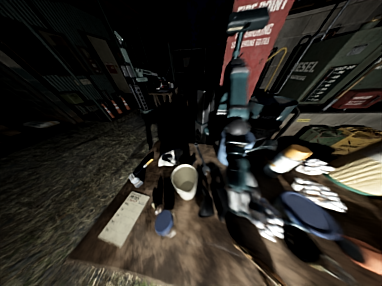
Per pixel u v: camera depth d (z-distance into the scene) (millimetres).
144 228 342
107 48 4104
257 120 1309
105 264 293
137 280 748
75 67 4444
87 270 802
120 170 1469
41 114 2726
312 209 316
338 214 371
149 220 357
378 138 1341
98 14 3387
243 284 261
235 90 314
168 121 2726
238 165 223
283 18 868
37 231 1004
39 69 2223
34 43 3757
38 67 2228
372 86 1426
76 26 3027
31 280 807
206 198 374
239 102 294
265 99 1398
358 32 1149
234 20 485
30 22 2396
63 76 2782
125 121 2784
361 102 1413
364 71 1335
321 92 1497
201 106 712
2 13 2168
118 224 354
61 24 2782
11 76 1943
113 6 3065
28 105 2551
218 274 271
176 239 318
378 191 399
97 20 3509
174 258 291
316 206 322
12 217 1111
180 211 374
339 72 1339
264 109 1189
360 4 1624
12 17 2239
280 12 852
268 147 240
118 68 4474
